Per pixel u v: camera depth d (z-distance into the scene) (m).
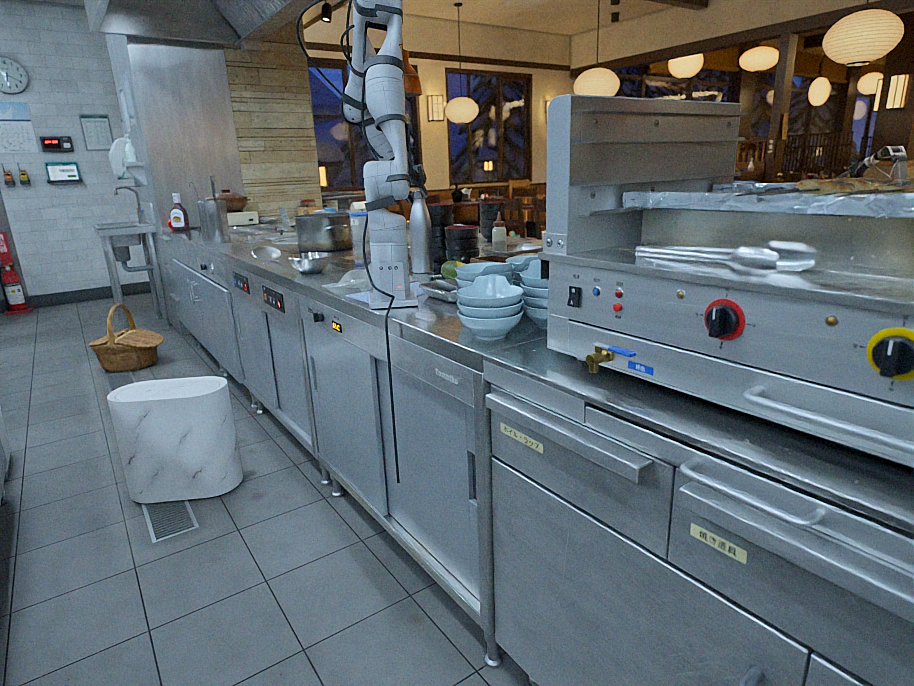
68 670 1.338
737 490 0.666
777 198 0.738
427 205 1.986
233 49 3.964
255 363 2.480
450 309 1.355
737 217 0.814
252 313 2.351
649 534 0.794
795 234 0.754
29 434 2.617
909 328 0.542
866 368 0.579
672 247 0.814
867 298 0.561
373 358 1.460
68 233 5.335
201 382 2.064
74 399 3.021
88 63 5.141
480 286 1.163
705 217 0.854
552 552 0.988
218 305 2.772
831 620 0.605
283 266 2.099
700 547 0.727
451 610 1.472
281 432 2.533
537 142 8.311
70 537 1.841
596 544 0.890
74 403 2.965
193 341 4.012
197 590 1.581
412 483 1.436
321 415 1.867
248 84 4.071
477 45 7.386
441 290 1.542
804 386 0.630
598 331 0.866
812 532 0.602
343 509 1.934
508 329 1.088
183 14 3.660
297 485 2.095
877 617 0.566
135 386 2.053
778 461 0.623
